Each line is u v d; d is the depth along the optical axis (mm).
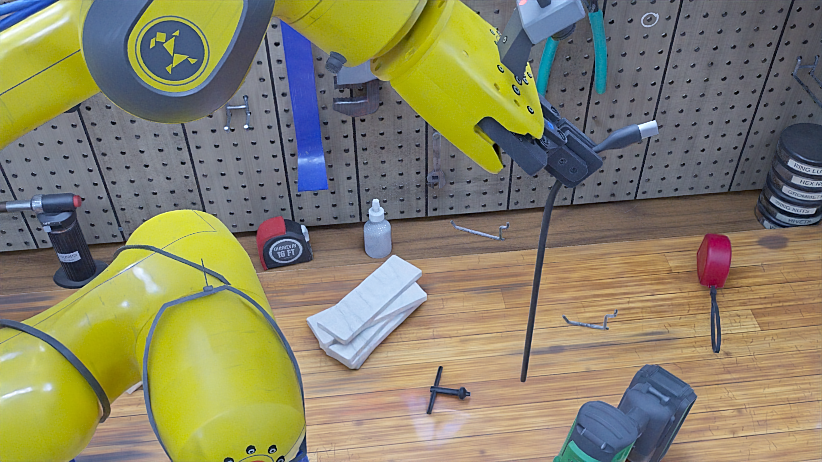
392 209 1260
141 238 674
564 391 1018
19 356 580
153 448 966
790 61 1150
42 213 1113
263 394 568
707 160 1261
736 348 1063
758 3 1079
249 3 434
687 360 1050
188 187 1187
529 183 1254
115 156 1135
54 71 537
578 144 577
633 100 1170
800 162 1168
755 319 1098
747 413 993
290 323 1101
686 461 948
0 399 566
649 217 1293
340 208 1247
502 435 974
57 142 1109
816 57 1149
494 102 504
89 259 1189
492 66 514
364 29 473
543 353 1061
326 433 979
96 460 956
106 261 1236
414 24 515
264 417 563
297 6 466
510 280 1152
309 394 1019
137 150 1132
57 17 531
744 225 1278
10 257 1244
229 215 1232
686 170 1271
